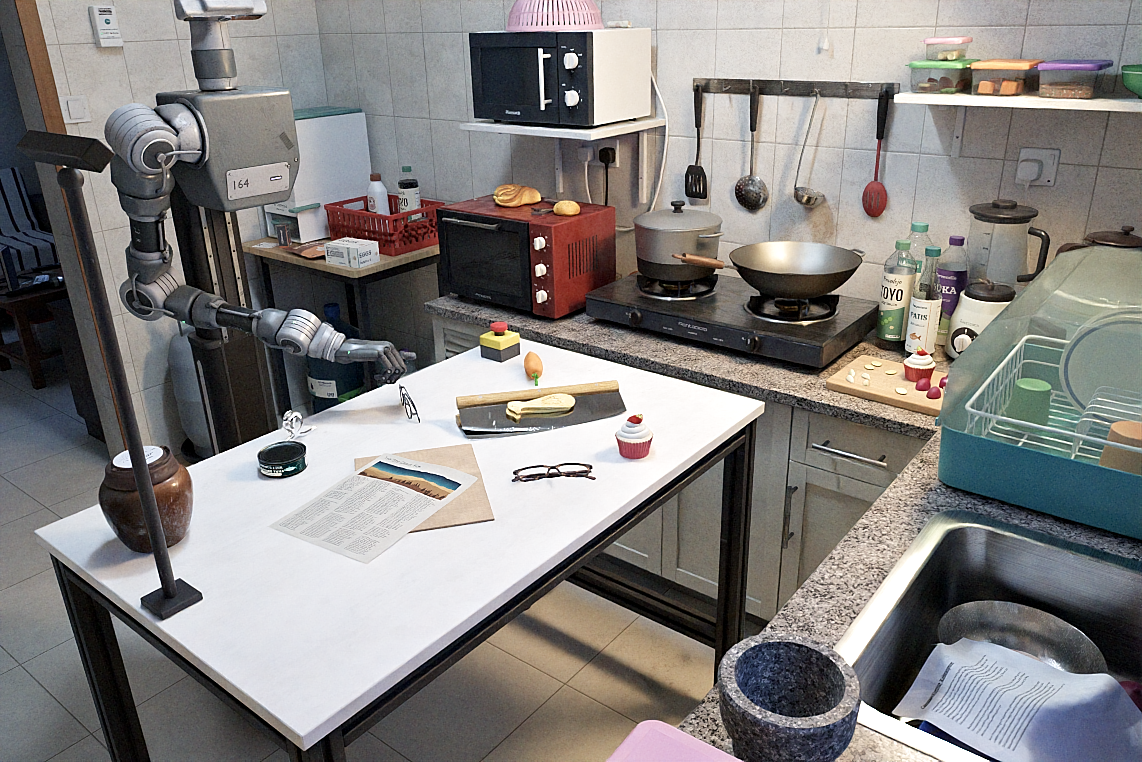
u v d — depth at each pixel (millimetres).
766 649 886
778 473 2107
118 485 1289
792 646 884
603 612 2449
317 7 3455
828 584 1134
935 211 2246
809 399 1963
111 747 1577
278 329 1722
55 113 2805
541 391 1770
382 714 1107
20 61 2758
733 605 1956
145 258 1689
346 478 1538
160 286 1742
